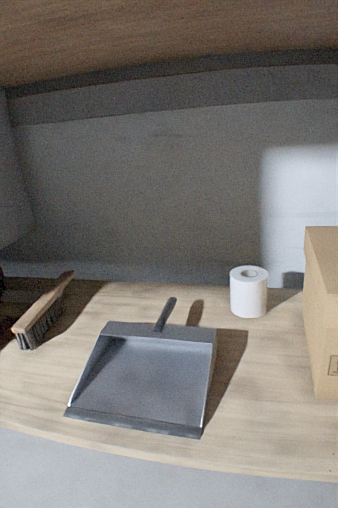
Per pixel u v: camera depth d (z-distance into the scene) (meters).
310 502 0.611
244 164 0.904
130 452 0.521
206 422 0.553
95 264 1.162
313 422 0.528
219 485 0.672
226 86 0.769
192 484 0.681
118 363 0.701
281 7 0.393
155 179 0.982
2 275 1.025
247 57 0.797
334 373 0.539
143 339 0.755
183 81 0.787
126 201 1.034
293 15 0.432
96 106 0.861
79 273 1.195
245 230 0.979
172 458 0.502
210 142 0.903
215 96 0.784
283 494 0.634
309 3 0.381
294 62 0.775
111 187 1.027
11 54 0.514
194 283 1.096
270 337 0.740
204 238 1.021
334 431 0.505
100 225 1.092
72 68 0.784
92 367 0.688
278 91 0.747
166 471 0.716
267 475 0.469
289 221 0.938
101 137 0.970
